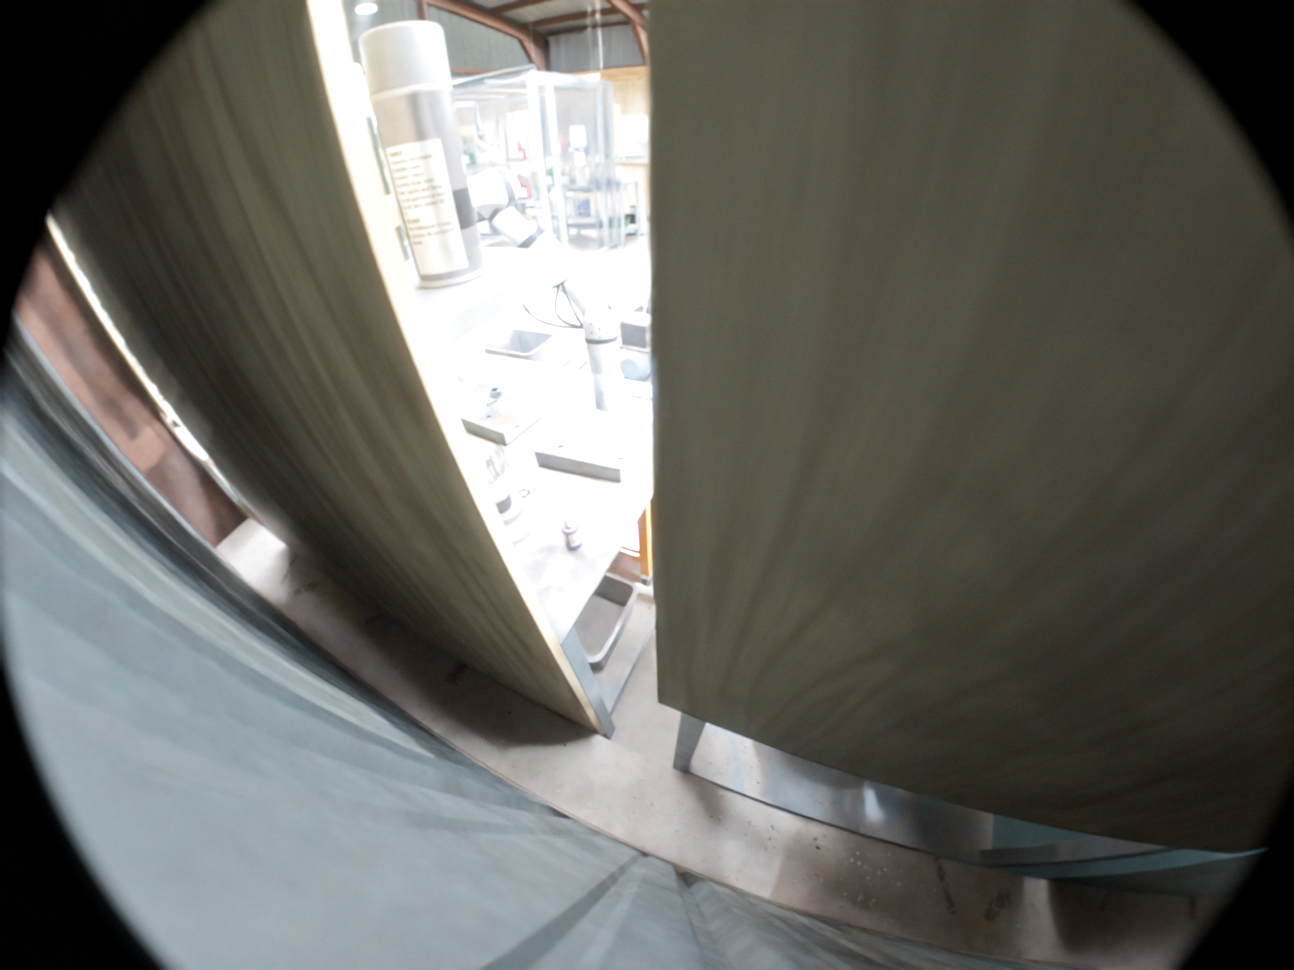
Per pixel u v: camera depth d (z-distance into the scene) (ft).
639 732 4.273
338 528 2.160
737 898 1.831
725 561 0.834
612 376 3.893
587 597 2.147
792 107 0.304
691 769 3.474
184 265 0.904
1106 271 0.276
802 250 0.396
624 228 17.842
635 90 18.083
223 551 4.264
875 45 0.241
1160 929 1.665
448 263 1.008
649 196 0.412
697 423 0.618
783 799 3.283
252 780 0.312
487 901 0.406
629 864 1.573
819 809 3.210
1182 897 1.773
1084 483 0.420
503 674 3.047
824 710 1.177
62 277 1.933
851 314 0.422
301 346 0.926
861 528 0.631
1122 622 0.520
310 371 0.999
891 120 0.280
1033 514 0.482
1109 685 0.625
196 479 4.012
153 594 0.559
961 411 0.441
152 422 3.318
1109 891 2.020
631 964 0.408
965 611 0.660
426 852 0.455
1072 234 0.273
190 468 3.905
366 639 3.656
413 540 1.609
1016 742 0.906
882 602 0.732
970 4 0.189
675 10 0.269
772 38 0.265
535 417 3.232
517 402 3.413
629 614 4.394
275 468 1.973
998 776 1.099
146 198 0.732
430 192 0.864
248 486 2.974
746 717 1.484
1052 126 0.224
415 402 0.882
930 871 2.419
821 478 0.597
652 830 2.723
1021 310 0.340
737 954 0.906
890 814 3.136
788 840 2.664
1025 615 0.606
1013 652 0.679
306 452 1.496
